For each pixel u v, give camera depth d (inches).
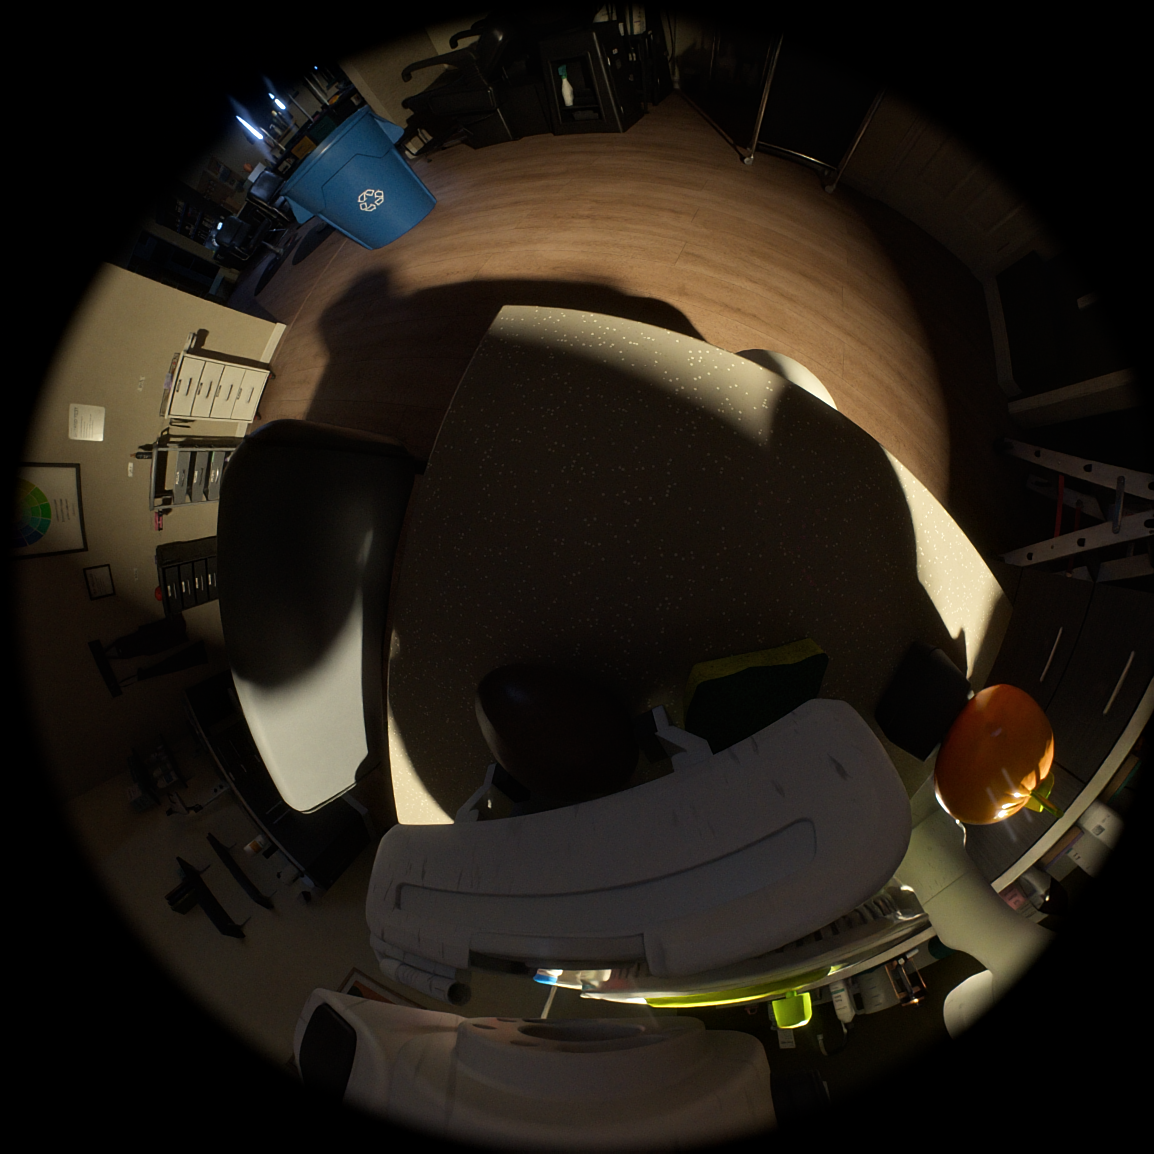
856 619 5.45
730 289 26.82
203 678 45.28
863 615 5.40
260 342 33.38
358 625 9.87
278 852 30.99
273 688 6.07
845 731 2.51
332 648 8.68
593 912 2.05
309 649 7.56
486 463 6.18
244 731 47.20
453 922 2.01
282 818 34.90
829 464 5.04
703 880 2.02
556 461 5.96
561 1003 24.54
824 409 4.80
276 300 37.50
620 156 18.36
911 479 4.54
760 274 24.85
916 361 21.14
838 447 4.91
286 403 41.60
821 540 5.36
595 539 6.11
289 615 6.51
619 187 22.44
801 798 2.26
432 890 2.61
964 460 22.29
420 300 33.19
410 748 8.12
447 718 7.52
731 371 5.06
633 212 24.54
